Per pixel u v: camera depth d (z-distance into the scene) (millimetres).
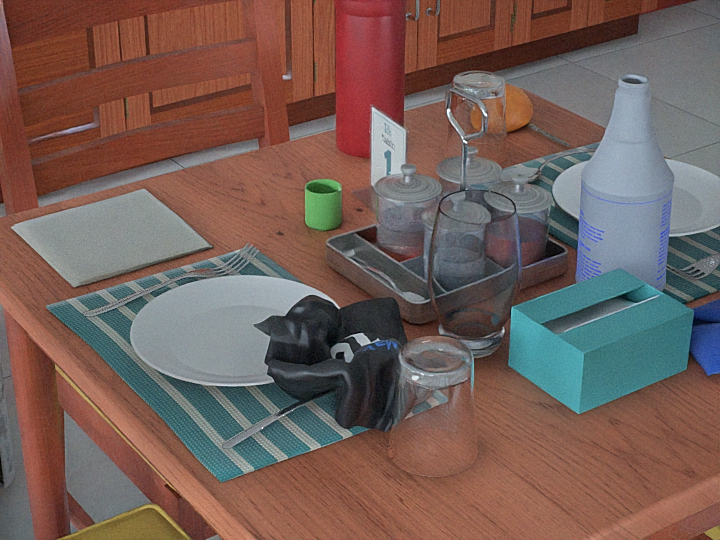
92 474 2452
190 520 1720
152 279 1464
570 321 1322
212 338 1350
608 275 1355
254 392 1290
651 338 1282
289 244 1536
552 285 1462
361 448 1223
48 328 1389
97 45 3239
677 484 1181
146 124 3390
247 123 2061
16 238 1546
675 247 1527
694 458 1212
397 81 1693
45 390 1619
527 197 1442
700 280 1465
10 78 1843
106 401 1298
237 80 3497
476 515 1146
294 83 3587
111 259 1495
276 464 1203
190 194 1639
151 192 1643
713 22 4402
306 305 1304
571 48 4180
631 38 4279
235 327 1368
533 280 1454
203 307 1396
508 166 1705
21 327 1575
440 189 1467
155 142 2003
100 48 3247
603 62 4111
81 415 1908
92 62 3252
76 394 1902
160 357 1307
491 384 1307
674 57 4146
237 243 1538
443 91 3921
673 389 1301
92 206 1600
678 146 3615
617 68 4071
